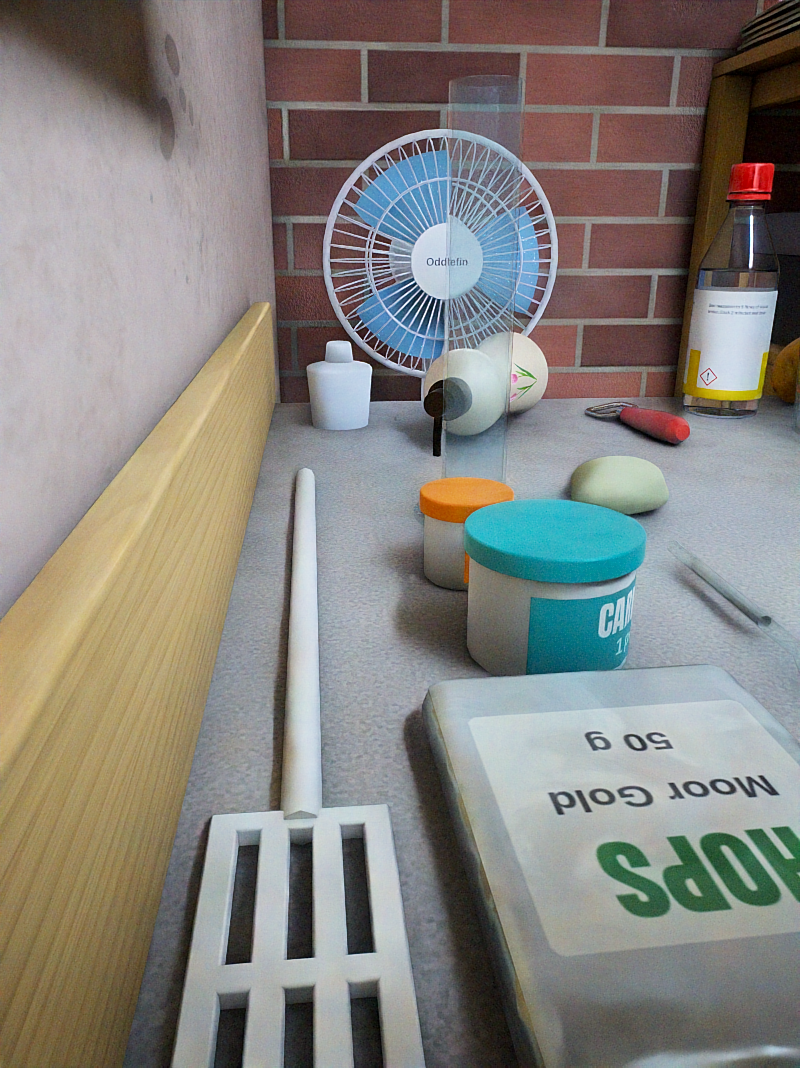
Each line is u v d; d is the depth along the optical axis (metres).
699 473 0.583
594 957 0.173
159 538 0.222
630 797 0.222
